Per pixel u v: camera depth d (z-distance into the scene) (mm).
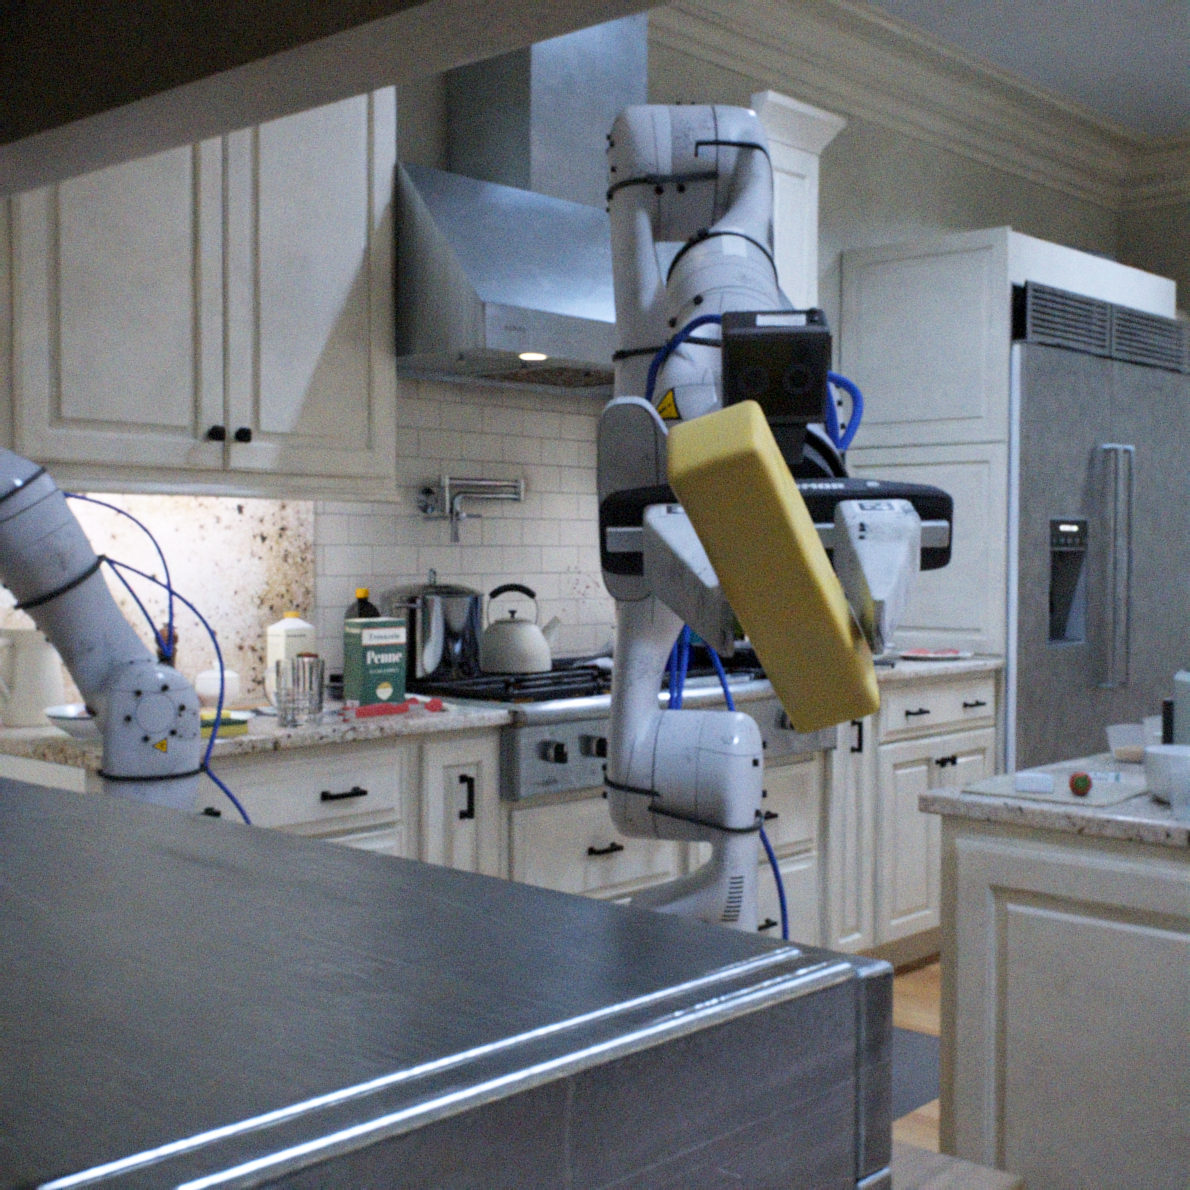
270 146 3279
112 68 347
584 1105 271
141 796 1518
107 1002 299
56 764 2764
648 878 3788
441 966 325
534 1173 263
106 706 1510
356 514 3885
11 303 2890
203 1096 248
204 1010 294
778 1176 313
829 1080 325
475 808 3369
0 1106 244
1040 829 2175
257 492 3276
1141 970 2064
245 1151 226
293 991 306
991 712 5015
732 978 317
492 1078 258
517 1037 280
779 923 4184
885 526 597
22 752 2842
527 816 3479
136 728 1512
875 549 572
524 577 4324
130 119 356
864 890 4488
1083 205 6812
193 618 3536
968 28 5273
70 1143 229
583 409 4484
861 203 5537
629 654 1085
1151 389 5697
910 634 5287
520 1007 296
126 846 453
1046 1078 2157
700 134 1055
